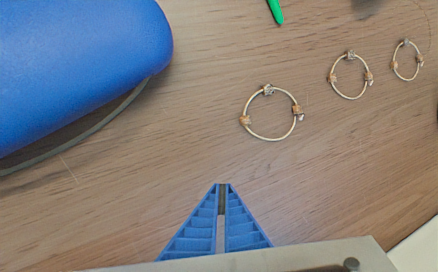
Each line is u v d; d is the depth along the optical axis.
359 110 0.284
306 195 0.256
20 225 0.147
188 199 0.196
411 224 0.359
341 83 0.266
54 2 0.123
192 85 0.190
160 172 0.184
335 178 0.274
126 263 0.178
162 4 0.175
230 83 0.205
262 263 0.087
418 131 0.347
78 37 0.127
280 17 0.215
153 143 0.180
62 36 0.124
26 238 0.149
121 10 0.136
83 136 0.141
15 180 0.145
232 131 0.209
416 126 0.343
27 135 0.125
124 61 0.139
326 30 0.250
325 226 0.273
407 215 0.352
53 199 0.154
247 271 0.083
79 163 0.159
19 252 0.148
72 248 0.161
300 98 0.241
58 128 0.139
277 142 0.232
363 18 0.274
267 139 0.222
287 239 0.249
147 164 0.179
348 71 0.270
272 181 0.234
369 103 0.291
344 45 0.264
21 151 0.145
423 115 0.350
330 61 0.256
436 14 0.343
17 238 0.147
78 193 0.160
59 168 0.154
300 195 0.252
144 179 0.179
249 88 0.213
